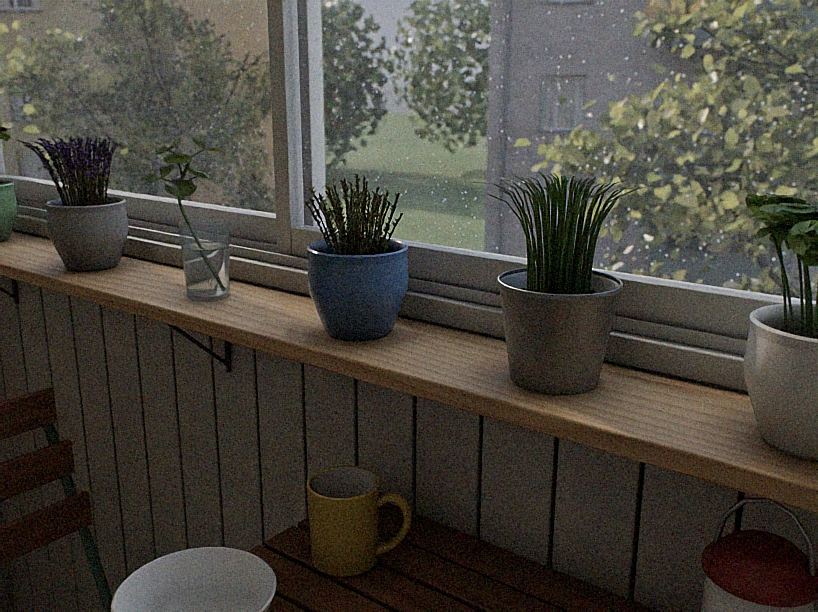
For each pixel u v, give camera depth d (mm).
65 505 1152
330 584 876
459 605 841
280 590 867
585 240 698
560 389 720
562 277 716
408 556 927
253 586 800
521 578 887
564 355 707
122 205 1183
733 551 644
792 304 653
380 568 904
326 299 849
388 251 915
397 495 889
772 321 648
